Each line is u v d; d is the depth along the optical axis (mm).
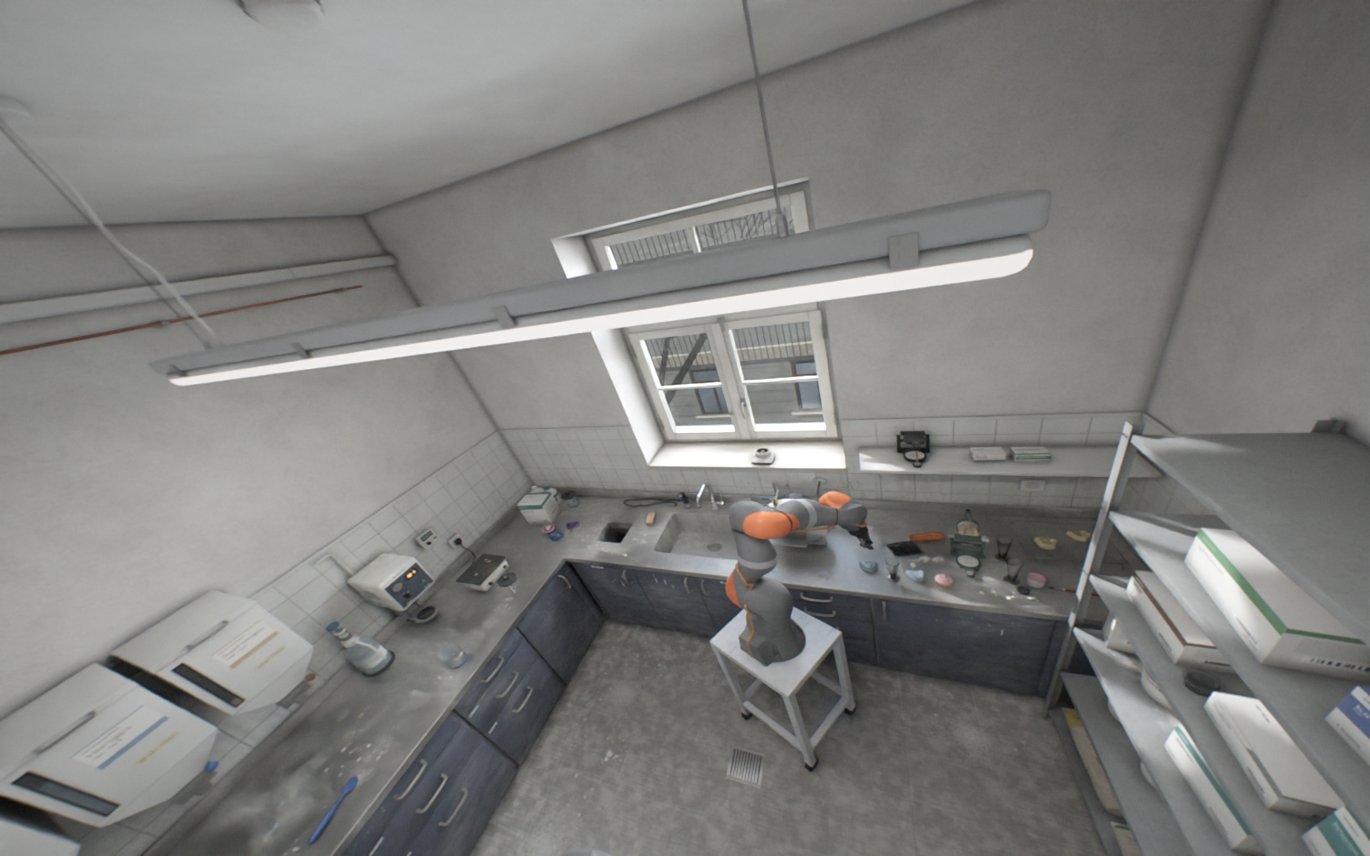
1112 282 1487
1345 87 929
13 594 1281
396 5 693
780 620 1615
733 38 1100
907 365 1873
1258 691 811
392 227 2283
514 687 2146
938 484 2170
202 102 853
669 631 2795
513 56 943
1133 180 1324
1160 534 1157
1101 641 1509
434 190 2079
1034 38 1218
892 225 384
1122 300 1507
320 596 1975
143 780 1273
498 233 2109
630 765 2124
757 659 1735
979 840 1645
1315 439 977
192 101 842
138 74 723
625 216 1869
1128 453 1170
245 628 1504
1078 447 1830
